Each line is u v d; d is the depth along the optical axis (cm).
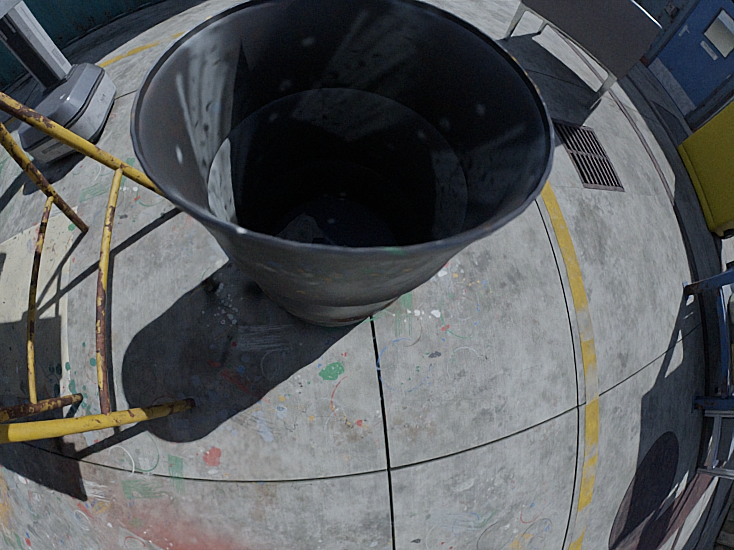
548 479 56.4
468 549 52.9
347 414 66.0
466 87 26.4
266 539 57.5
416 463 62.6
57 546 51.2
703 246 70.4
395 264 17.3
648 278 69.2
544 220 76.4
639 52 41.6
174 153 24.2
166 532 57.2
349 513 59.2
